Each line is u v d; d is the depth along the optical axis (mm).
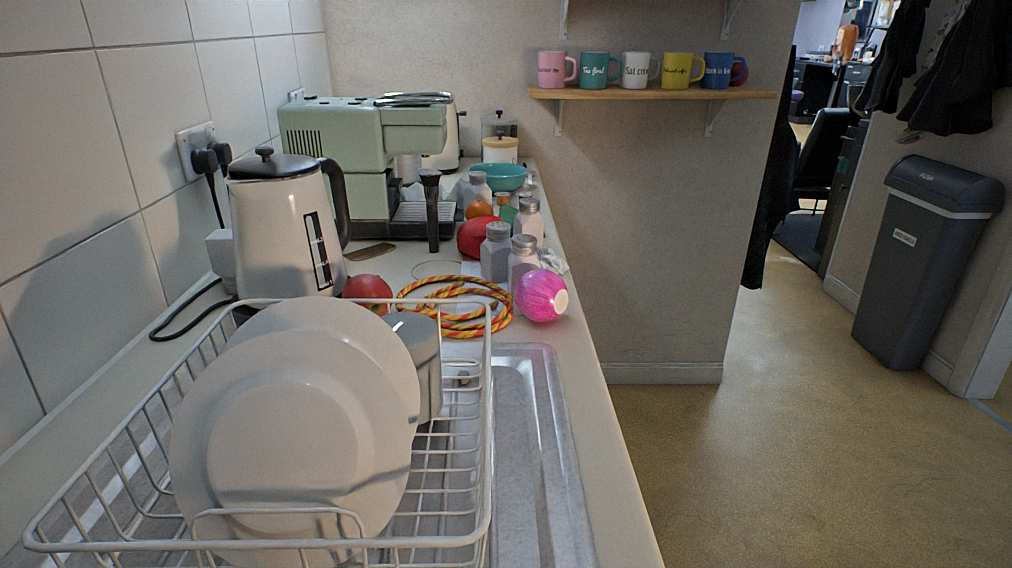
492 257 897
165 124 827
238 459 407
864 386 2162
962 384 2090
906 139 2262
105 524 489
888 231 2254
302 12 1430
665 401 2065
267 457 408
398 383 478
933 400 2087
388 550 464
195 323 794
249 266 752
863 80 6187
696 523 1567
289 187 724
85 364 665
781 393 2116
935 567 1453
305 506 406
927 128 2041
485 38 1643
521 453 570
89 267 671
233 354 429
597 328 2070
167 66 833
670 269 1971
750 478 1723
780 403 2061
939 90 2019
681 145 1785
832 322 2617
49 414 611
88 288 670
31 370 588
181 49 870
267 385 413
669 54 1548
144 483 532
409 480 536
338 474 408
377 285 777
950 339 2155
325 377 422
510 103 1722
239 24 1072
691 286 2001
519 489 527
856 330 2460
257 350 429
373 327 483
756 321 2620
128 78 744
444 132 1064
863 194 2647
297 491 406
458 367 710
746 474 1737
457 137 1567
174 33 852
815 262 3234
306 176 739
